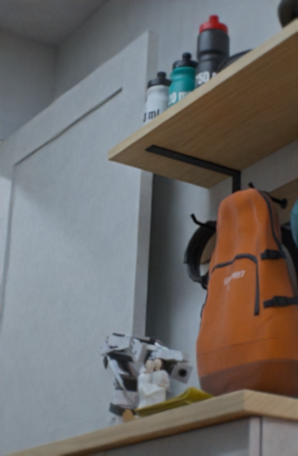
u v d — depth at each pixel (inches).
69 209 116.23
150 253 110.45
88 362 104.92
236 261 84.71
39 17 138.59
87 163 115.13
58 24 140.01
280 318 80.44
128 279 101.20
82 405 103.96
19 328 120.02
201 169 99.01
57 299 113.70
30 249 122.36
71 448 74.21
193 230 104.09
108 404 99.01
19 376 117.23
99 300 105.92
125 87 110.81
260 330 80.25
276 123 89.58
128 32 127.01
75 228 113.96
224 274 86.46
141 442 68.62
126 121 108.87
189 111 88.36
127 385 83.30
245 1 105.11
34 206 124.16
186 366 81.46
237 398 58.58
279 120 89.05
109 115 113.38
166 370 79.06
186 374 80.97
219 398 60.07
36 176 125.65
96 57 133.50
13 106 139.50
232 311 82.36
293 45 77.78
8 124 137.29
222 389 82.25
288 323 80.60
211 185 102.33
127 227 103.65
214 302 85.96
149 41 109.16
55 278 115.25
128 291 100.68
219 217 89.31
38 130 127.22
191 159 96.61
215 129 91.21
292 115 88.08
